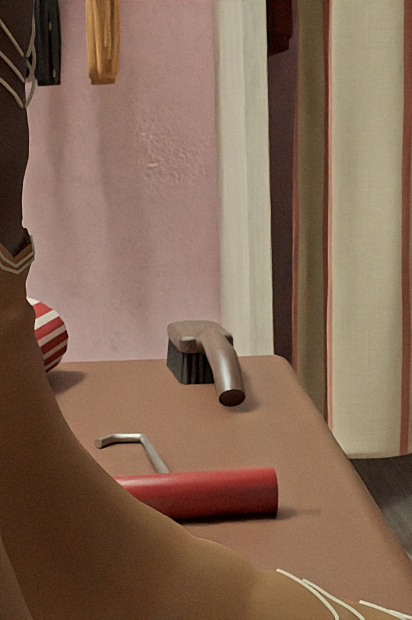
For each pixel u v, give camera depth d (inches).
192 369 43.49
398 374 84.32
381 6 82.13
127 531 13.73
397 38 82.18
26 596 12.64
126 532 13.70
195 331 44.51
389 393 84.27
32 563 12.78
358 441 84.21
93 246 132.23
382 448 84.46
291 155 132.16
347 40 82.74
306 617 13.85
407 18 82.19
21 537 12.90
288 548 25.28
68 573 12.82
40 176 131.31
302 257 84.90
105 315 132.97
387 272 83.46
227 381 38.64
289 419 37.40
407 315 84.21
